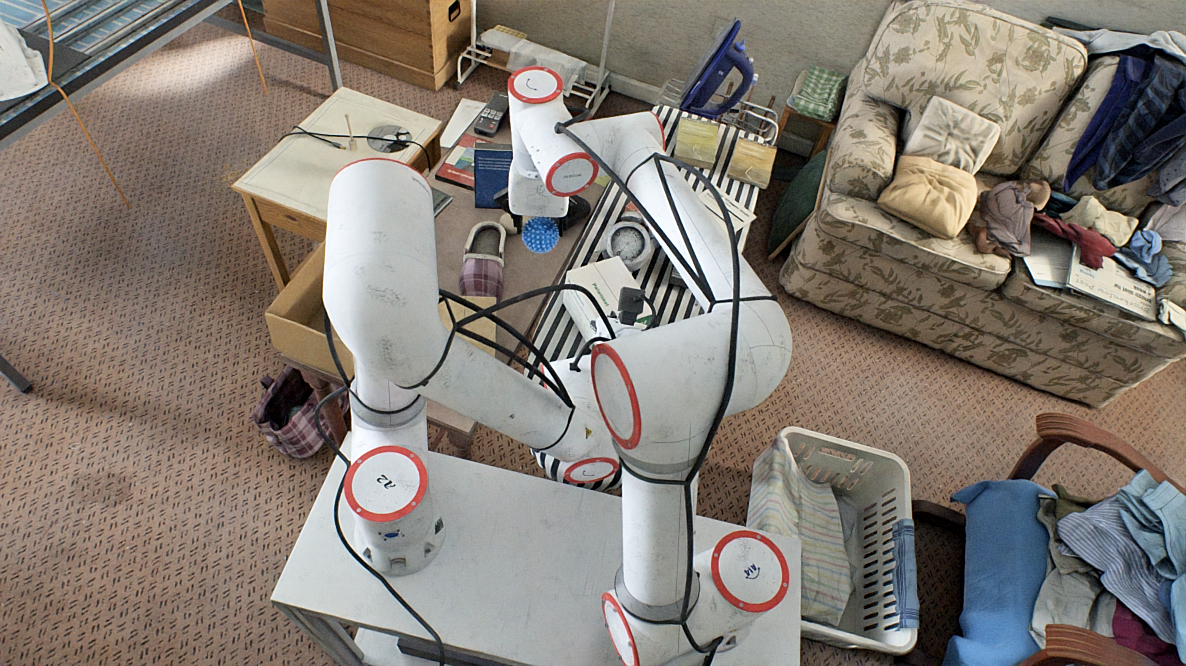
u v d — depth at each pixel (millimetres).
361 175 711
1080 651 1337
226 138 2724
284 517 1871
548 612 1075
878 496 2033
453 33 3045
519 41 2942
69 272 2245
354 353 661
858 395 2391
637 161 899
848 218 2242
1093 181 2276
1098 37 2224
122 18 1917
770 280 2665
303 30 3090
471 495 1172
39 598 1665
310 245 2455
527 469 2056
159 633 1659
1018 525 1763
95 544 1759
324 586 1052
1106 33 2194
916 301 2418
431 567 1092
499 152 1537
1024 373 2479
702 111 1990
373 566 1061
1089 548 1602
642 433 659
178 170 2586
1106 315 2145
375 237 661
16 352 2048
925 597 1985
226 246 2400
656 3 2888
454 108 3031
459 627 1044
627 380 646
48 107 1703
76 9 1895
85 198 2442
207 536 1812
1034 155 2383
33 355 2050
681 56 3032
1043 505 1778
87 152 2578
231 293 2285
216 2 2092
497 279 1498
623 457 729
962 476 2251
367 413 974
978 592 1776
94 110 2720
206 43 3075
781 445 1935
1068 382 2439
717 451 2182
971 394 2464
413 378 672
